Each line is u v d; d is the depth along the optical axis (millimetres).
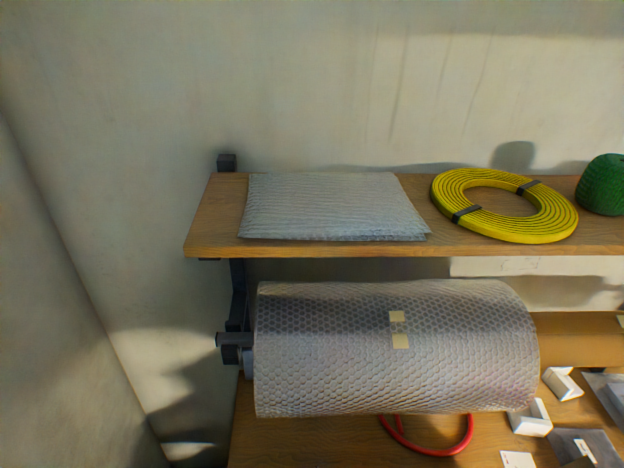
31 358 638
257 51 534
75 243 733
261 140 617
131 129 597
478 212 488
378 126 609
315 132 612
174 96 568
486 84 573
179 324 892
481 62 553
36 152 615
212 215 489
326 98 579
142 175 648
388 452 822
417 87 573
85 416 806
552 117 609
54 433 700
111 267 775
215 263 777
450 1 504
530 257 798
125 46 523
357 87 570
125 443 1003
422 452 815
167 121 592
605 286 862
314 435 850
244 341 642
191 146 619
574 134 628
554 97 589
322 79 561
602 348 636
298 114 593
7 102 564
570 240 460
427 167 658
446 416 893
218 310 866
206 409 1140
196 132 604
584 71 566
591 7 514
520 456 819
